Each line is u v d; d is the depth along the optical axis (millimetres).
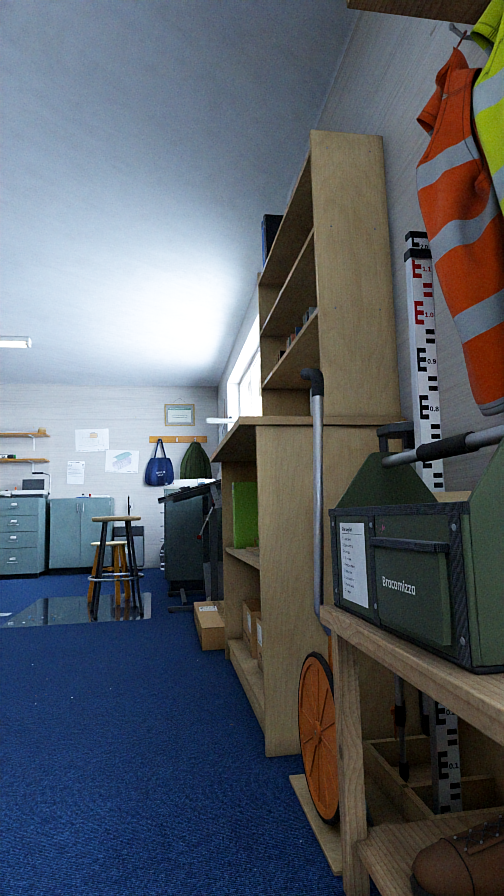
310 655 1138
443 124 1012
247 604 2266
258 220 3120
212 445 6917
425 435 1052
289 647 1382
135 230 3191
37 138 2403
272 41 1945
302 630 1393
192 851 968
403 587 611
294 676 1374
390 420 1499
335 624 841
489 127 816
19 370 6054
